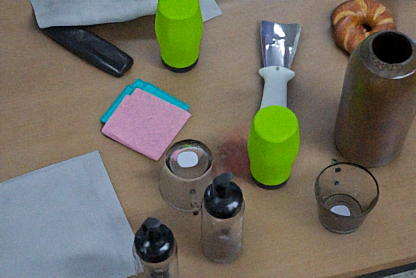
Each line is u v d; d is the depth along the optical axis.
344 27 1.578
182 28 1.474
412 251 1.401
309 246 1.405
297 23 1.612
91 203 1.437
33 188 1.449
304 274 1.381
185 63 1.550
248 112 1.530
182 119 1.515
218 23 1.625
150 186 1.458
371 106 1.339
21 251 1.394
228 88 1.554
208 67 1.576
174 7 1.468
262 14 1.636
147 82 1.557
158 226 1.198
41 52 1.592
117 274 1.377
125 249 1.399
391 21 1.602
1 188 1.446
